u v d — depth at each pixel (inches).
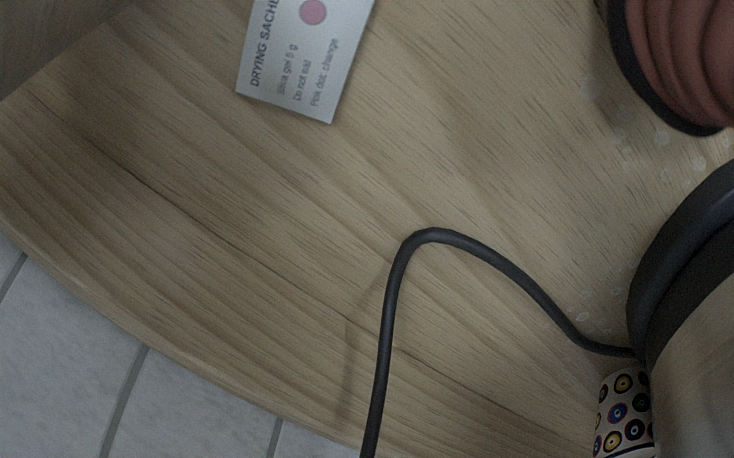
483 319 8.24
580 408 10.44
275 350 7.40
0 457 3.92
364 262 7.67
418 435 8.42
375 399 6.86
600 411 8.63
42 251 5.34
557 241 6.61
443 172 6.14
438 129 5.69
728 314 4.12
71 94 6.10
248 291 7.65
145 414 5.89
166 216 7.24
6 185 5.19
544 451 10.89
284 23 4.72
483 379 9.81
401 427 8.26
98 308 5.93
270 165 6.56
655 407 5.58
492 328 8.39
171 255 6.96
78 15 2.98
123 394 5.83
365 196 6.67
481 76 5.07
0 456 3.93
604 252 6.58
